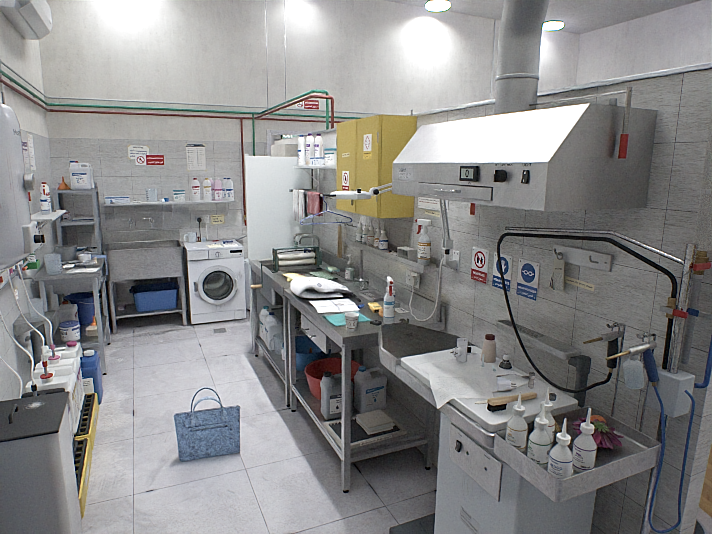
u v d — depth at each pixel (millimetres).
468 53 6735
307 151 3959
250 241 4299
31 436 1741
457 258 2474
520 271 2068
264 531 2307
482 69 6877
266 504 2496
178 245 5540
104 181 5216
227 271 5276
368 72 6197
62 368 2996
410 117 2711
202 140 5545
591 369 1771
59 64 4842
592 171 1399
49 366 3028
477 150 1647
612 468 1293
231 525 2343
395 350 2074
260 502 2510
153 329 5158
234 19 5432
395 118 2675
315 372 3387
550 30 7231
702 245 1323
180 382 3902
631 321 1607
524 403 1607
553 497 1235
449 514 1834
